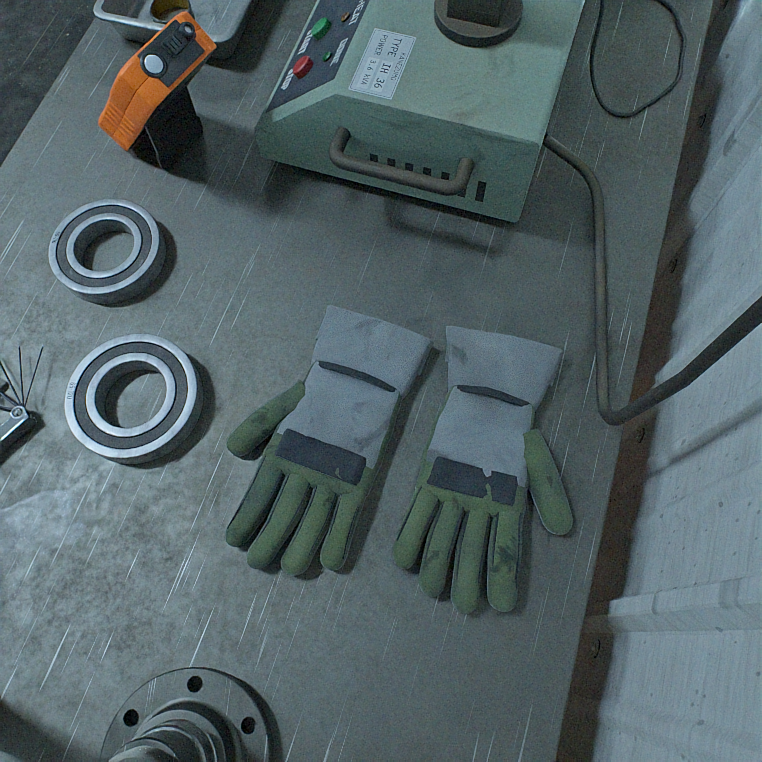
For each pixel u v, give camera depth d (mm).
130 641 554
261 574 570
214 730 492
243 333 652
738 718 371
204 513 590
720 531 465
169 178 719
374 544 577
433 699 533
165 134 684
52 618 562
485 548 555
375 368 613
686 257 768
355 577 568
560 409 617
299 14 800
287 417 599
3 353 650
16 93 1884
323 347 623
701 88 874
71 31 1963
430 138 600
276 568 572
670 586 525
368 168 608
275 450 586
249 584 568
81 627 558
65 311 664
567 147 722
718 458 506
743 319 367
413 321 652
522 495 569
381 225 692
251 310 660
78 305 667
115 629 557
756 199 592
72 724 533
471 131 575
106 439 594
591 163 714
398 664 543
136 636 555
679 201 870
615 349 637
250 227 695
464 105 578
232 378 635
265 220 697
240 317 658
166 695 524
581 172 682
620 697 562
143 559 577
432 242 683
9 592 570
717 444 516
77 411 604
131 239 693
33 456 612
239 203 706
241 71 770
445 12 601
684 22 782
